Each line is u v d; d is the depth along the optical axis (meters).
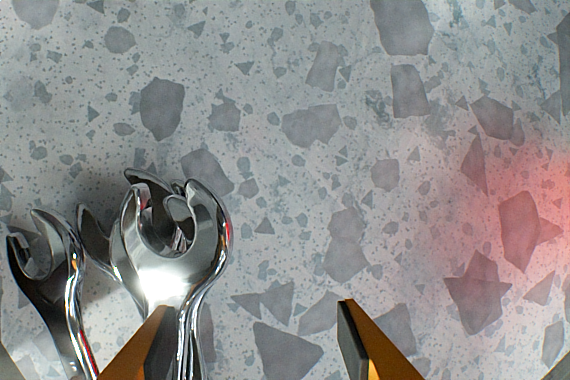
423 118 0.202
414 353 0.193
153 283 0.148
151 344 0.114
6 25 0.193
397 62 0.203
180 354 0.147
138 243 0.149
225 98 0.196
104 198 0.190
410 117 0.202
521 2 0.212
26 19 0.194
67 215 0.188
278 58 0.199
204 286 0.139
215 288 0.190
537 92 0.208
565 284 0.201
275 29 0.200
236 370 0.188
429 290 0.196
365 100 0.201
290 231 0.194
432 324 0.195
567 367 0.201
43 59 0.193
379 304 0.194
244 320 0.190
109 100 0.193
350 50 0.202
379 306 0.194
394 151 0.200
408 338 0.193
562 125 0.208
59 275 0.163
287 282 0.192
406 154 0.200
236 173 0.194
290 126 0.197
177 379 0.148
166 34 0.197
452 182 0.201
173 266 0.143
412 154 0.200
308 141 0.197
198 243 0.138
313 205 0.195
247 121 0.196
